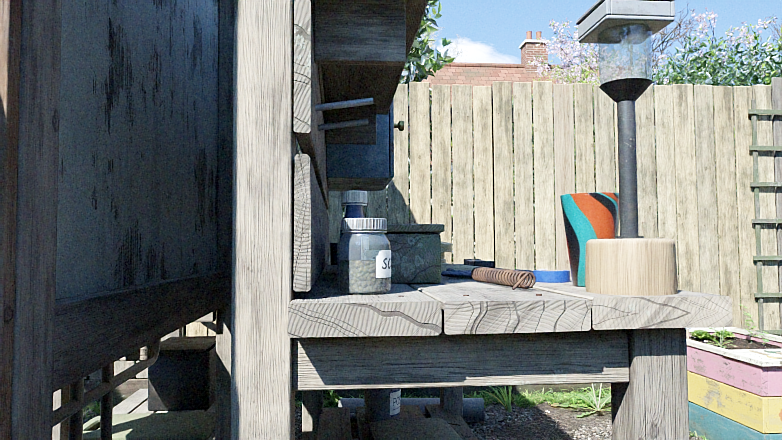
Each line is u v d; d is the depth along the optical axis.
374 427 1.788
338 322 0.668
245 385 0.692
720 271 3.563
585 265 0.807
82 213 0.794
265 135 0.708
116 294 0.852
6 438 0.491
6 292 0.491
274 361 0.696
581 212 0.881
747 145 3.613
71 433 0.965
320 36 0.821
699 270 3.551
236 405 0.690
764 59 4.523
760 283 3.558
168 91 1.195
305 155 0.711
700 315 0.714
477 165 3.461
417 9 0.899
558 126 3.516
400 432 1.738
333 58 0.821
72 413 0.942
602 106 3.547
